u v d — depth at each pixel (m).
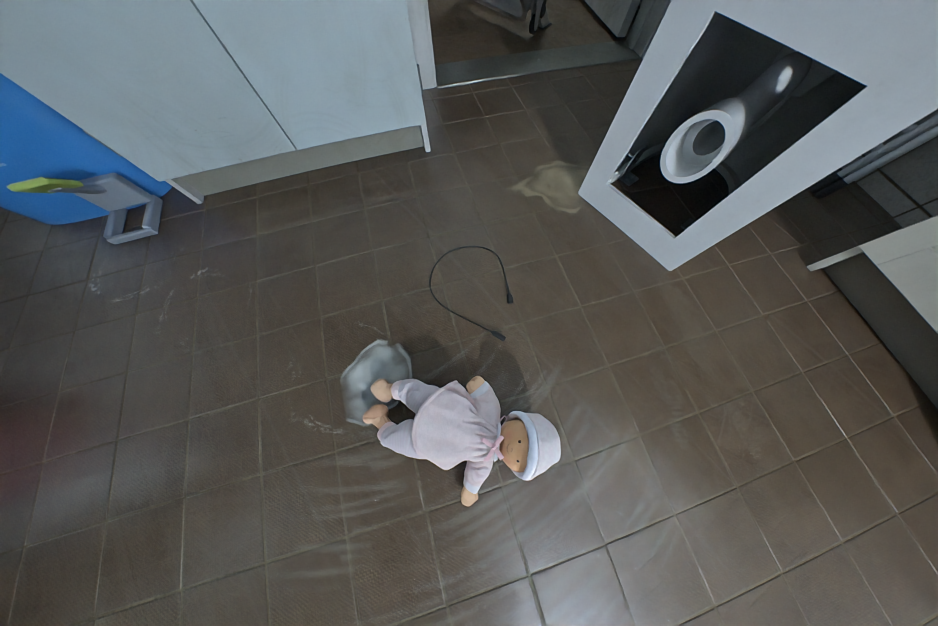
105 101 0.344
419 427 0.320
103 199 0.479
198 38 0.319
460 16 0.823
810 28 0.215
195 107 0.382
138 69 0.326
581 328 0.450
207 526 0.346
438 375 0.421
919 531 0.351
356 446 0.386
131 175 0.487
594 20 0.827
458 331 0.446
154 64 0.327
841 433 0.396
